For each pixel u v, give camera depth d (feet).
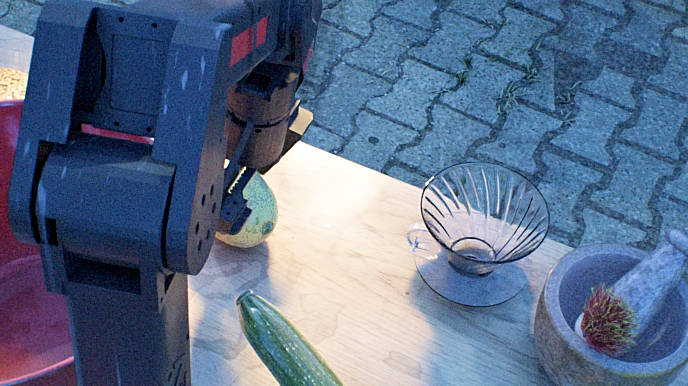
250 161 2.390
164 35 1.301
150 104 1.347
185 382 1.638
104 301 1.369
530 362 2.571
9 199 1.288
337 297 2.686
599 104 7.032
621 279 2.382
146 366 1.470
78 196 1.271
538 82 7.172
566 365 2.299
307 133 6.658
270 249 2.792
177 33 1.268
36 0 7.541
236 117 2.288
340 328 2.615
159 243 1.271
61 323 2.557
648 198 6.401
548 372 2.419
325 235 2.840
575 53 7.434
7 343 2.506
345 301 2.678
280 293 2.685
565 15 7.774
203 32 1.268
